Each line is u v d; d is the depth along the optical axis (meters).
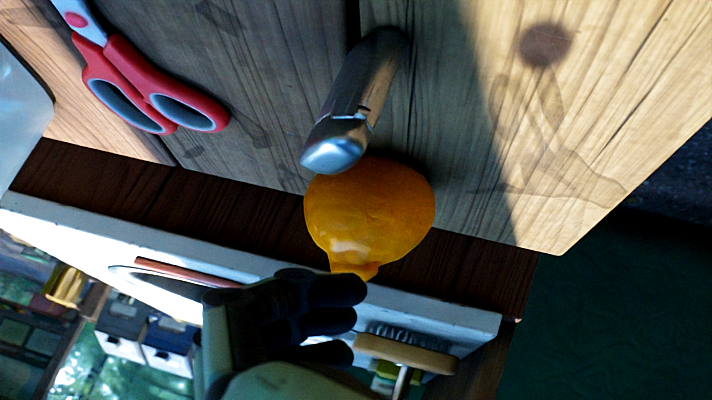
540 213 0.360
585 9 0.189
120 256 0.613
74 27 0.273
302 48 0.257
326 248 0.327
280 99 0.308
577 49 0.209
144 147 0.436
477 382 0.507
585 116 0.248
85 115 0.404
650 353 1.632
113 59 0.289
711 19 0.176
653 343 1.643
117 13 0.266
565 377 1.613
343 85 0.219
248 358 0.152
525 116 0.261
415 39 0.230
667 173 1.745
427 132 0.300
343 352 0.219
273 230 0.548
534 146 0.285
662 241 1.767
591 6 0.187
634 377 1.606
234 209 0.558
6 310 5.839
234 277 0.538
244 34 0.257
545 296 1.711
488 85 0.246
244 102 0.322
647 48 0.198
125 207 0.562
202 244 0.529
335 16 0.229
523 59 0.223
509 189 0.339
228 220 0.554
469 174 0.334
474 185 0.347
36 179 0.578
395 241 0.316
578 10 0.190
